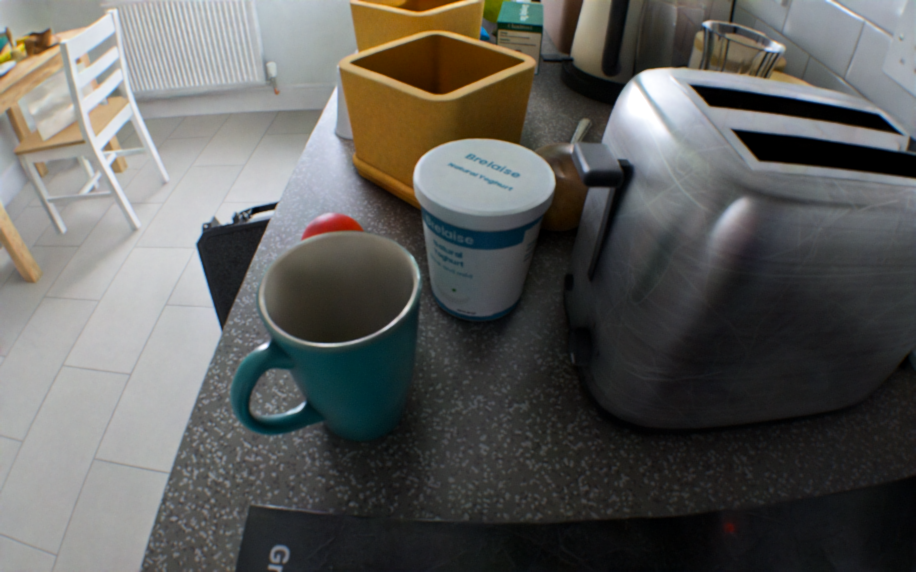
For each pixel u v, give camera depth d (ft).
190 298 5.363
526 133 1.980
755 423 0.981
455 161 1.123
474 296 1.181
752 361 0.814
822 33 1.504
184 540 0.841
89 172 6.816
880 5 1.164
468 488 0.949
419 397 1.104
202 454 0.981
